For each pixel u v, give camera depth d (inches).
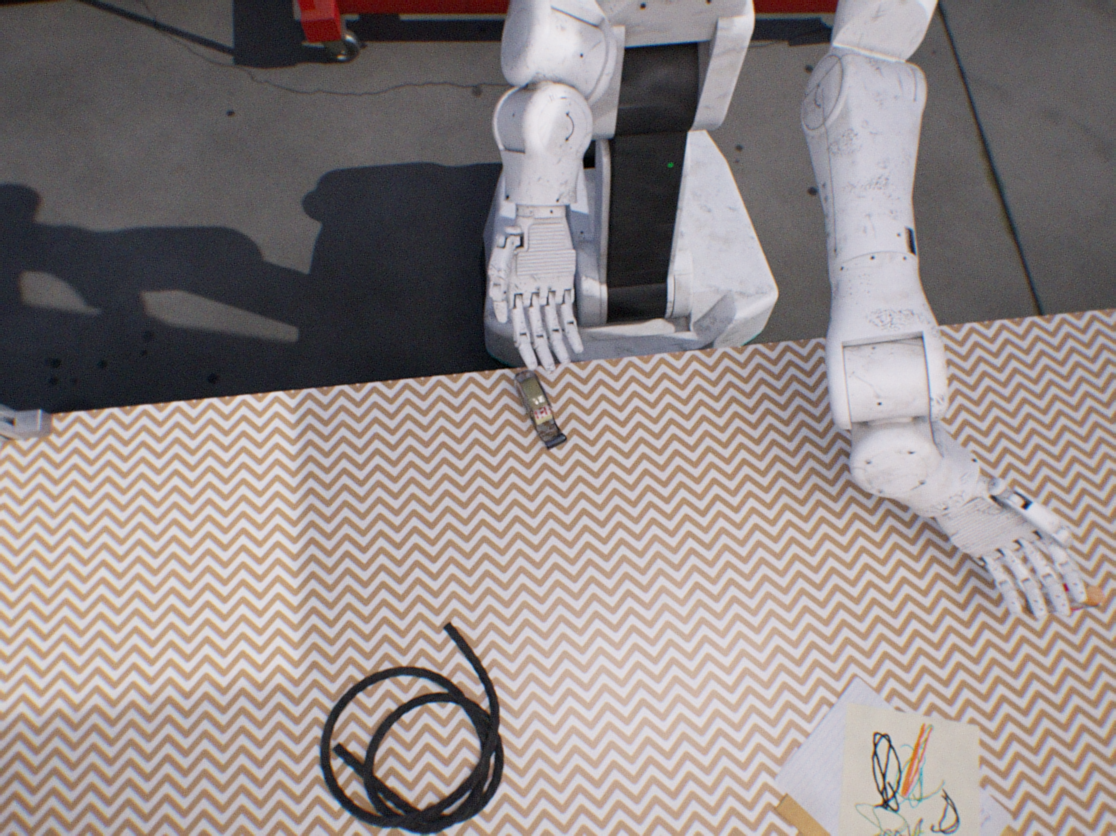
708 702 35.17
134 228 76.01
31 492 37.59
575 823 33.74
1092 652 35.93
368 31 82.82
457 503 37.62
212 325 73.22
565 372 39.55
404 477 37.96
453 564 36.80
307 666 35.46
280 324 73.31
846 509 37.70
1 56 81.52
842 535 37.35
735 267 58.79
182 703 34.97
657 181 47.15
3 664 35.37
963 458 30.25
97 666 35.38
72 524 37.18
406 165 78.26
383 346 72.78
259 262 75.10
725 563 36.93
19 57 81.51
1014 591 32.15
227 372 71.92
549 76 31.33
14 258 74.99
